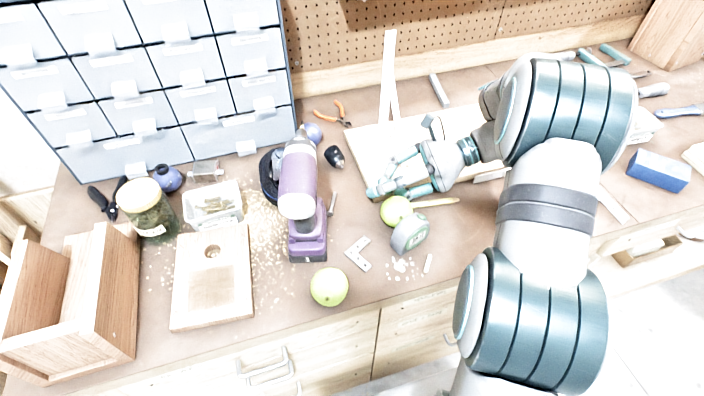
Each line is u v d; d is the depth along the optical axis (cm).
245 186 88.4
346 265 75.2
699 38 111.0
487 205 84.6
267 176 85.7
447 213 83.2
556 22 115.7
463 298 32.7
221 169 91.9
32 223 109.6
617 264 154.0
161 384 76.0
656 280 155.3
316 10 91.5
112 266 63.9
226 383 86.7
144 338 66.3
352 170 91.5
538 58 33.6
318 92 109.6
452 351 128.6
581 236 30.6
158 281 73.2
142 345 65.6
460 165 75.2
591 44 127.4
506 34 113.5
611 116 30.5
